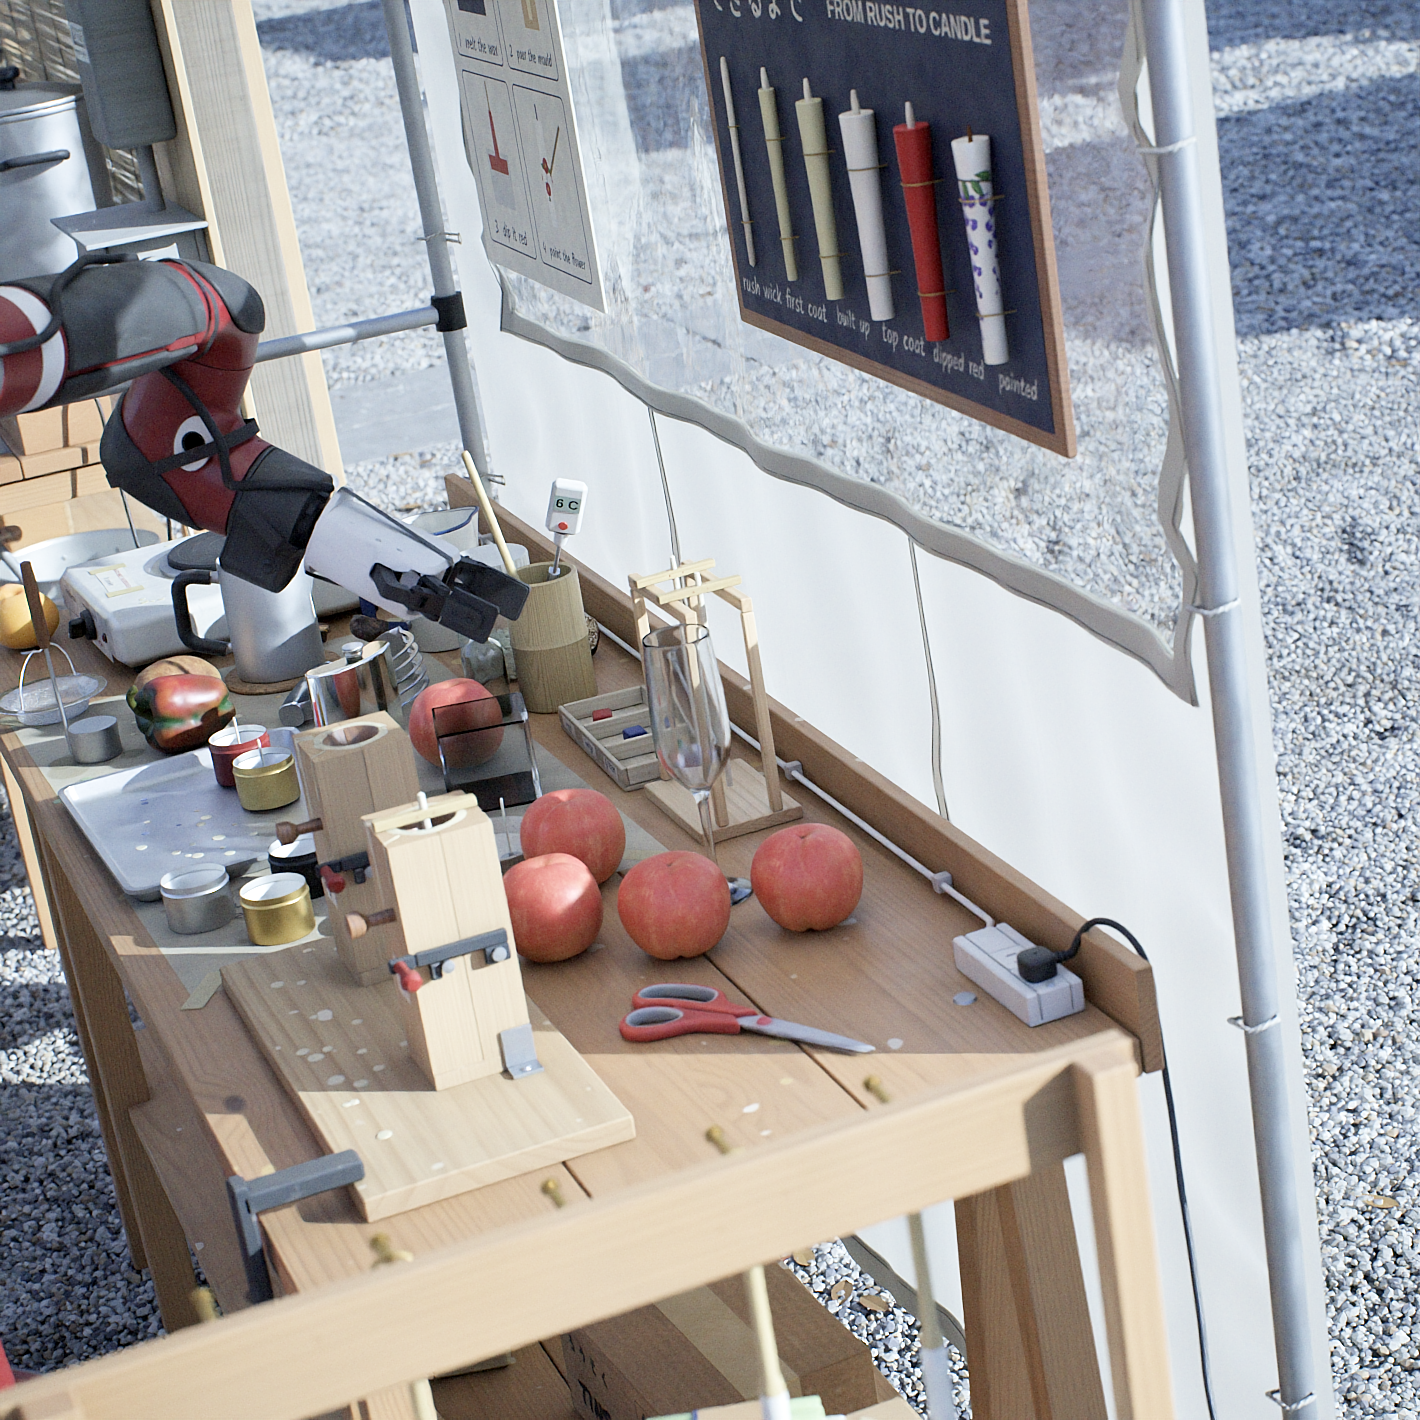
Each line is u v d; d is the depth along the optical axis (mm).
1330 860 4249
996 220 2087
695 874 2241
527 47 3033
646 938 2243
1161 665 2085
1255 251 7904
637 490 3191
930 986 2168
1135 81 1897
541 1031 2142
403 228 10034
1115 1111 1334
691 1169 1295
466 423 3569
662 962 2269
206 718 2850
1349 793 4461
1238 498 1900
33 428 4365
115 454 2399
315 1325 1233
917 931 2260
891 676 2628
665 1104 2051
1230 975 2122
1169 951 2202
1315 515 5772
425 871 2028
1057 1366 2168
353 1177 1960
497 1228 1921
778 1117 2011
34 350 2091
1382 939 3979
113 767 2854
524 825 2406
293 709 2879
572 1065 2085
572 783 2649
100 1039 3300
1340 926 4050
